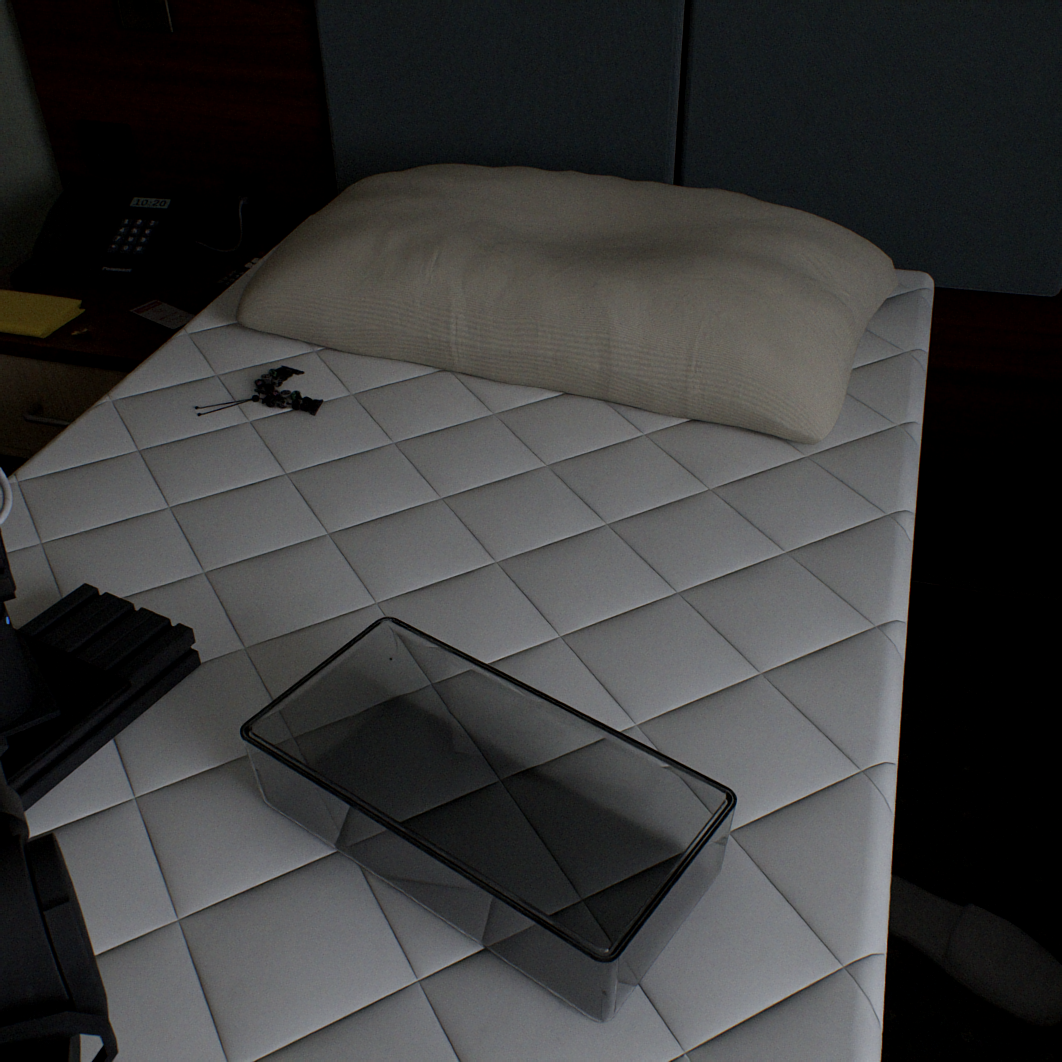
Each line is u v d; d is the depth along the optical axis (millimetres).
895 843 1636
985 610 1949
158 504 1169
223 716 935
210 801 867
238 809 861
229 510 1159
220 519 1147
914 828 1656
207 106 1809
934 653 1935
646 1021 724
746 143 1586
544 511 1147
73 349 1639
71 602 988
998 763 1748
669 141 1614
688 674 962
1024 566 1860
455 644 996
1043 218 1537
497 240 1342
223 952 769
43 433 1762
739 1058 706
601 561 1082
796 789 865
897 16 1453
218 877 814
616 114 1613
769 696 940
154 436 1270
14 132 1966
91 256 1807
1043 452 1744
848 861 814
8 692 853
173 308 1721
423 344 1342
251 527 1135
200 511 1158
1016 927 1494
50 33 1817
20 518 1155
